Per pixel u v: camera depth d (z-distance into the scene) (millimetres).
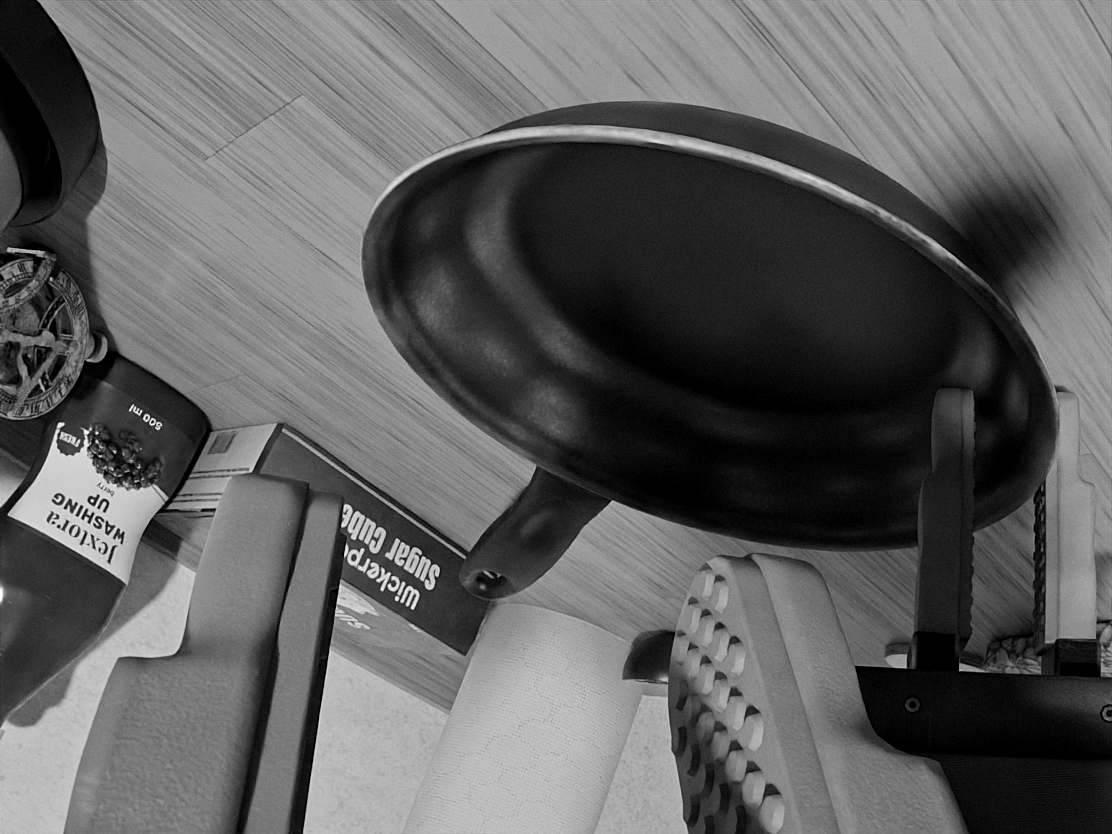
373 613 637
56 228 474
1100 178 259
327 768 732
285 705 77
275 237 419
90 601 548
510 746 664
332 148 357
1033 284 301
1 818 586
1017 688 280
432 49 301
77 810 65
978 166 271
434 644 651
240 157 379
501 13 281
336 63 319
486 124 322
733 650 97
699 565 559
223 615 83
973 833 270
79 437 555
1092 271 288
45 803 604
